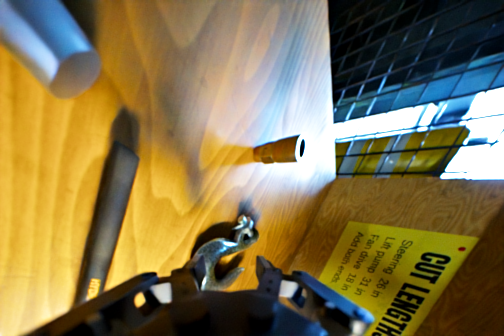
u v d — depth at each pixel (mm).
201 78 103
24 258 84
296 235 324
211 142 125
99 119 81
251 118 141
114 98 82
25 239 81
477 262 210
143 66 84
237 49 110
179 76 95
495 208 207
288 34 131
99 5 68
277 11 118
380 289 268
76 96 73
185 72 96
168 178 115
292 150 128
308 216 326
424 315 233
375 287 273
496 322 195
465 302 212
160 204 119
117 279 120
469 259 214
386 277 265
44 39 51
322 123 219
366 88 552
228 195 159
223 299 68
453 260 223
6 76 61
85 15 67
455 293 218
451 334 216
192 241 153
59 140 75
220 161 137
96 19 69
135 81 84
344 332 63
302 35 140
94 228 93
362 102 578
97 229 93
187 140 113
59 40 52
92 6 67
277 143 135
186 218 138
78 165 83
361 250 293
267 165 180
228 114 125
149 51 83
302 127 194
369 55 524
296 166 220
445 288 224
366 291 280
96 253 96
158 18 80
